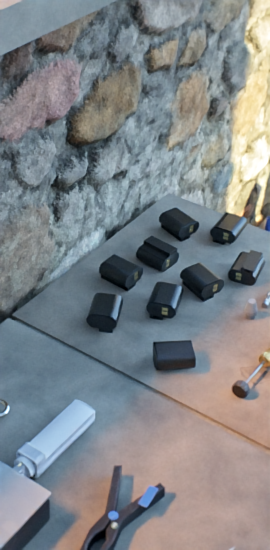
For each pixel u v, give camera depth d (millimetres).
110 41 1364
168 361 1243
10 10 1097
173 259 1468
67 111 1324
